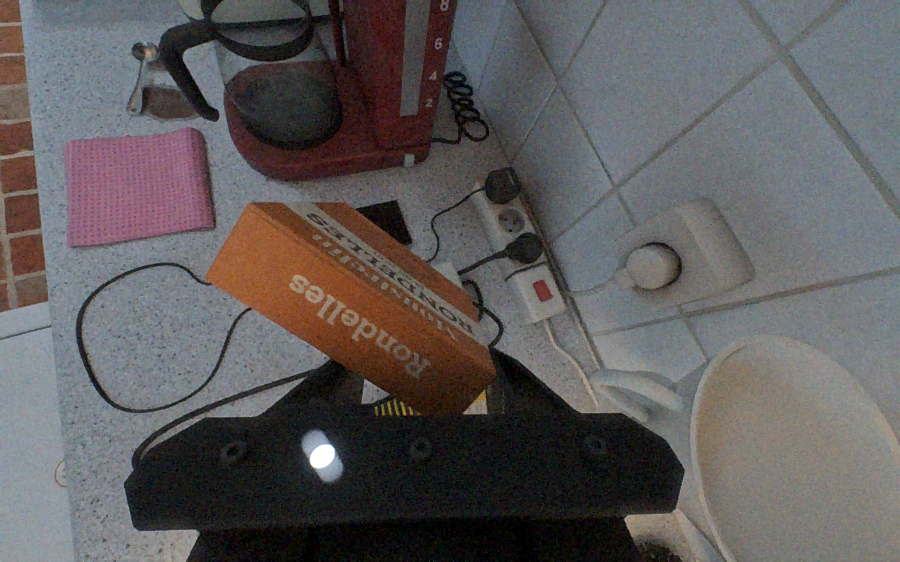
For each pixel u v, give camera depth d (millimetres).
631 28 280
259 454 63
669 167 285
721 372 189
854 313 204
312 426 68
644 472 64
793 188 213
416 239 448
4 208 1143
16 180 1175
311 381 117
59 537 327
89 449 312
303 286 104
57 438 349
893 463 159
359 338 110
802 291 226
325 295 105
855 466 168
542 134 426
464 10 510
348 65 462
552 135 409
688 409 148
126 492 56
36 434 346
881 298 191
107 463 312
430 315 123
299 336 109
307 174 420
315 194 437
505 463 64
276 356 369
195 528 54
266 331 375
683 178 276
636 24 275
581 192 392
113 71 430
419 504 57
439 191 478
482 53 499
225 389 350
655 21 261
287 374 366
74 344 334
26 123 1240
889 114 170
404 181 471
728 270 240
